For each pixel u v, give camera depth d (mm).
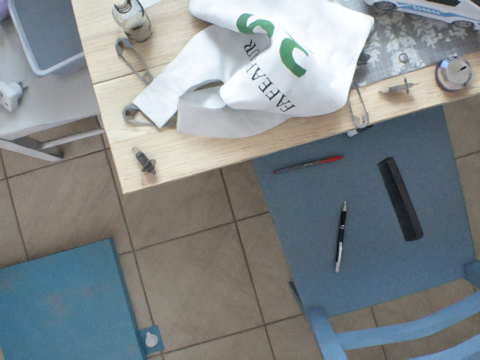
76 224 1335
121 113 589
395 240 868
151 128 587
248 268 1327
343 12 579
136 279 1327
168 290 1325
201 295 1323
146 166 571
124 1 491
